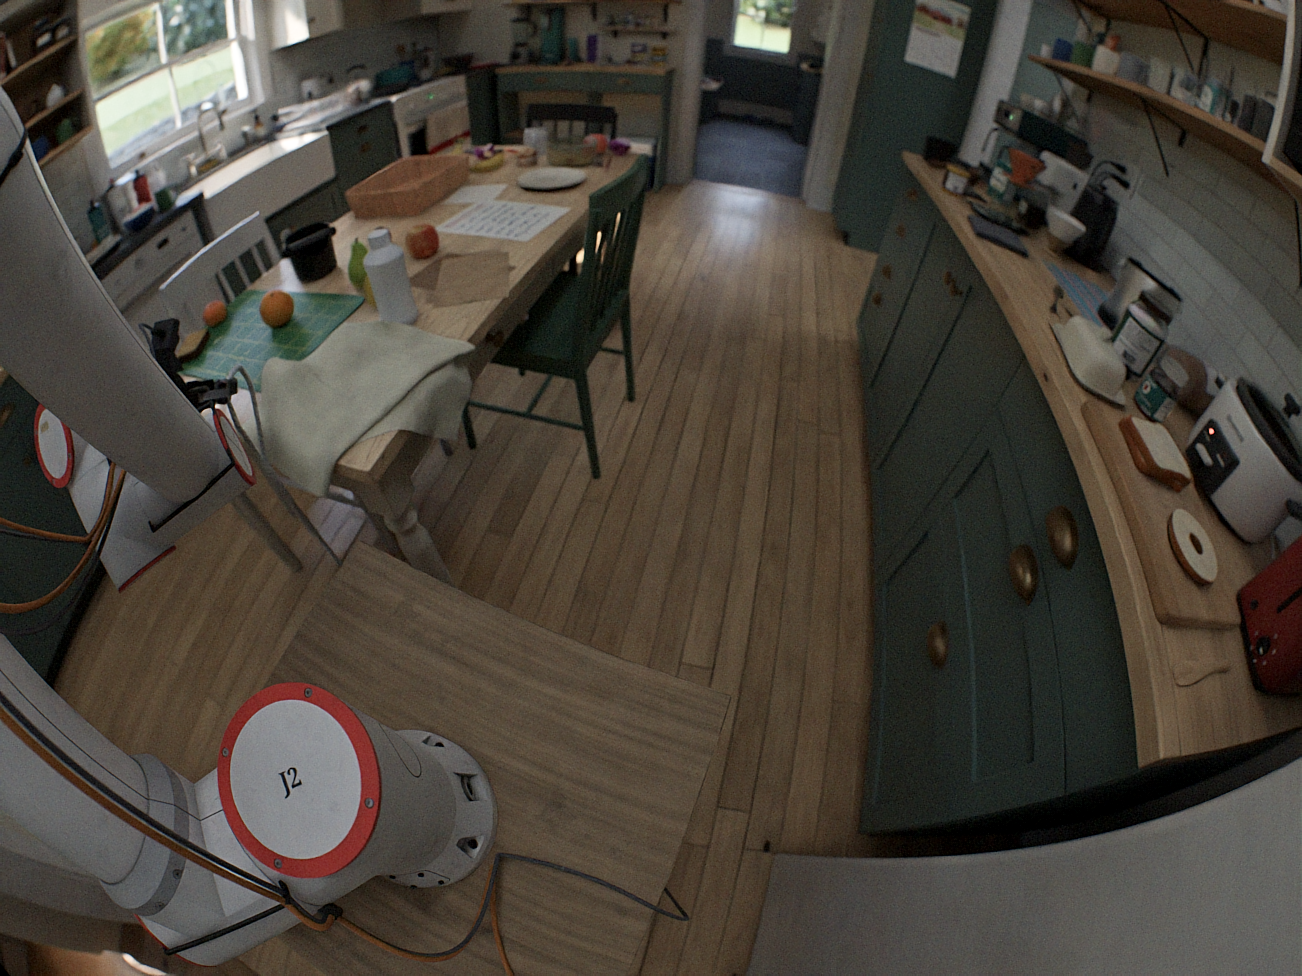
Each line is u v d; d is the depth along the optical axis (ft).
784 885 2.457
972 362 3.091
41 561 2.486
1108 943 0.403
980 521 2.652
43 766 0.233
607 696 1.464
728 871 2.924
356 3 5.999
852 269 8.815
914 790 2.419
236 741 0.648
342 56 6.520
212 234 4.304
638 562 4.601
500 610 1.620
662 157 10.178
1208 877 0.270
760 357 6.691
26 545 2.263
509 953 0.919
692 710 1.451
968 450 2.937
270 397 2.083
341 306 2.811
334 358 2.470
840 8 7.332
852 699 3.834
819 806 3.266
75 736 0.342
